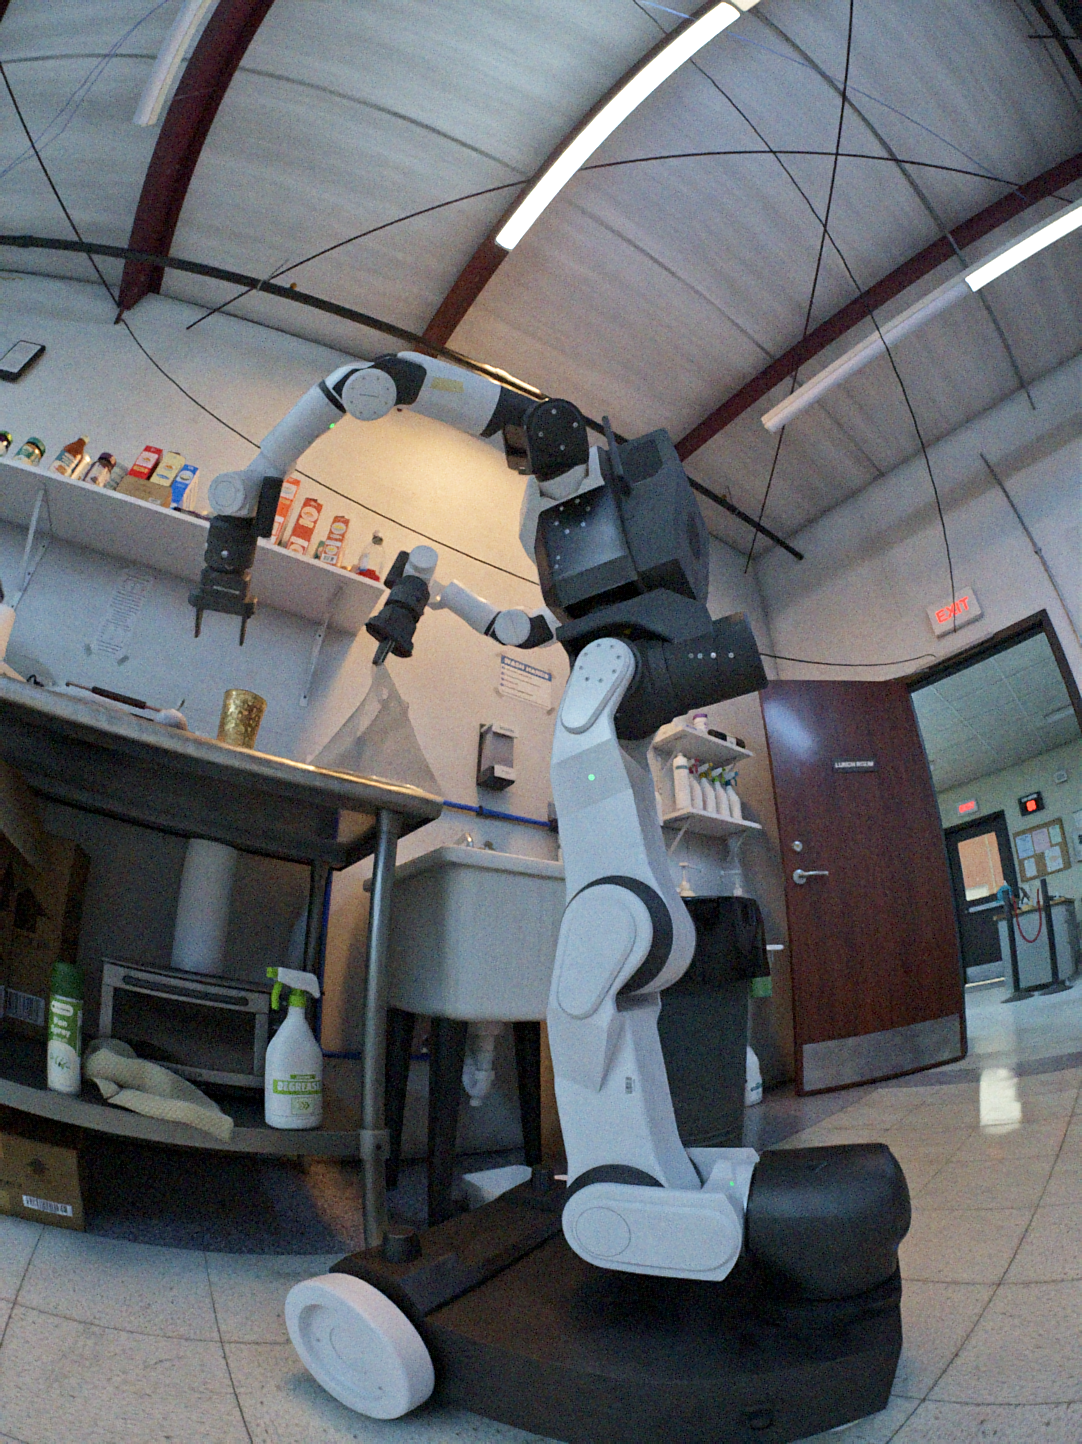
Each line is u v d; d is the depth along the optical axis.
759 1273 0.450
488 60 1.046
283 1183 0.960
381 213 1.640
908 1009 2.093
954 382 2.417
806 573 3.649
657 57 0.850
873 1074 1.980
